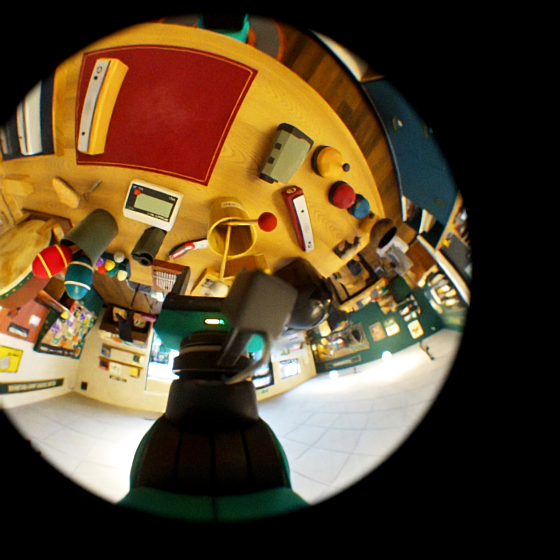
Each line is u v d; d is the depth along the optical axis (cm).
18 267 11.1
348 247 33.3
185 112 13.0
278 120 13.5
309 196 25.5
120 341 254.9
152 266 41.9
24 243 14.3
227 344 5.9
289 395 278.9
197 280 53.7
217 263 45.9
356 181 18.6
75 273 17.5
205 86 9.1
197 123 14.9
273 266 47.3
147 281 55.1
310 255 42.3
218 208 23.8
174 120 14.0
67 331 142.6
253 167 22.0
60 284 119.9
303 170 20.8
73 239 17.8
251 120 14.3
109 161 17.6
